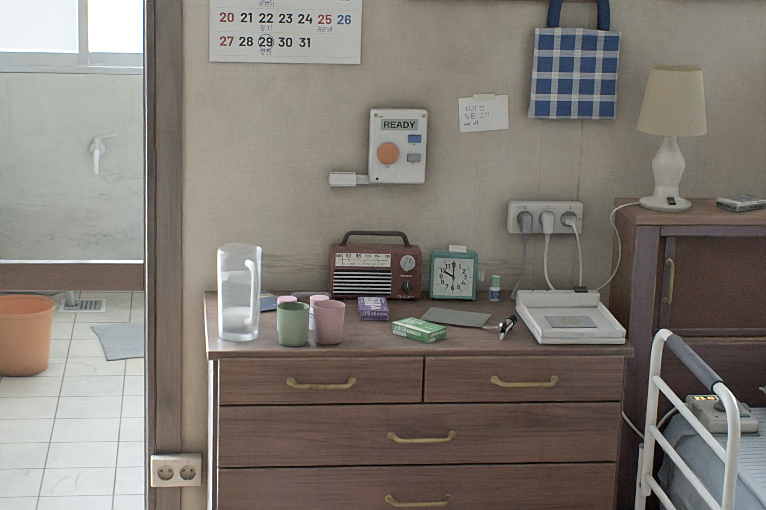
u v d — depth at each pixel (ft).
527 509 11.343
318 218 12.200
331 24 11.822
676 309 12.061
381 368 10.940
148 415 12.392
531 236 12.447
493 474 11.242
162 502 12.604
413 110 11.980
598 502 11.397
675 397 10.513
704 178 12.500
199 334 12.318
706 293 12.058
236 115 11.923
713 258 11.993
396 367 10.951
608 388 11.184
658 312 12.049
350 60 11.907
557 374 11.110
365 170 12.150
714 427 11.348
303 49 11.843
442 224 12.334
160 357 12.301
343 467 11.094
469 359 11.002
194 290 12.224
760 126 12.448
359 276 11.994
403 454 11.120
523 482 11.286
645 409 12.079
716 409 11.547
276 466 11.065
